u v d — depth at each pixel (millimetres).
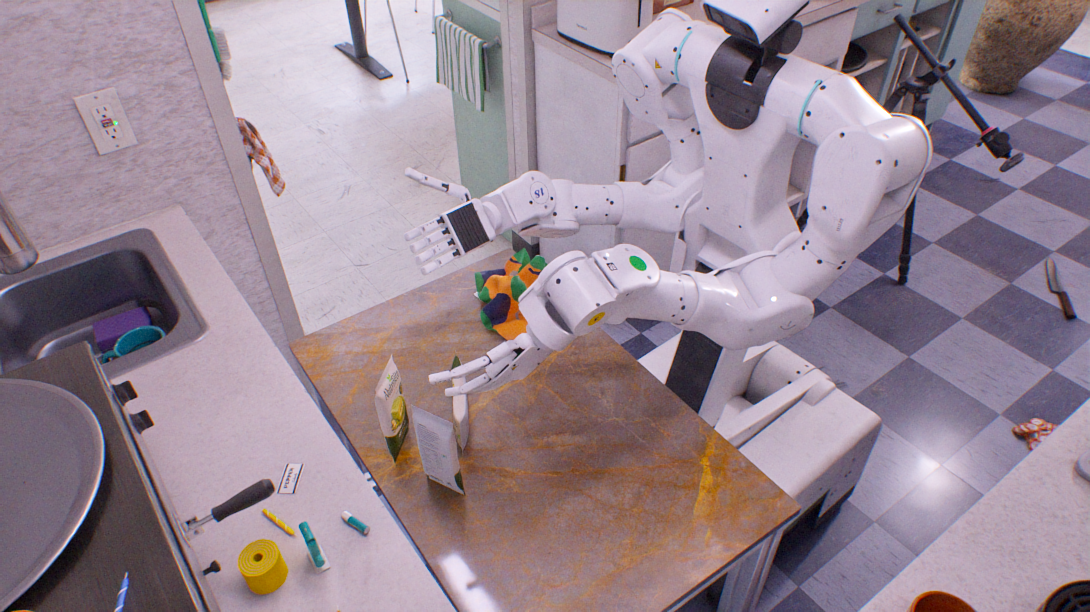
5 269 1132
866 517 1992
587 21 2037
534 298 1057
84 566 720
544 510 1209
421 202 3162
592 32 2041
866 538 1946
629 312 1099
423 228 1227
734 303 1161
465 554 1155
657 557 1143
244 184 1599
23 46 1238
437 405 1381
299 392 1141
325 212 3125
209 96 1457
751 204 1248
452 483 1201
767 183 1238
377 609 882
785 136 1134
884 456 2136
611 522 1190
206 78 1435
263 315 1813
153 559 724
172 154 1477
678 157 1418
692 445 1298
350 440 1325
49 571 717
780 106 1086
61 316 1425
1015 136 3442
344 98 3904
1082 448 1181
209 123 1487
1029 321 2532
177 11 1344
